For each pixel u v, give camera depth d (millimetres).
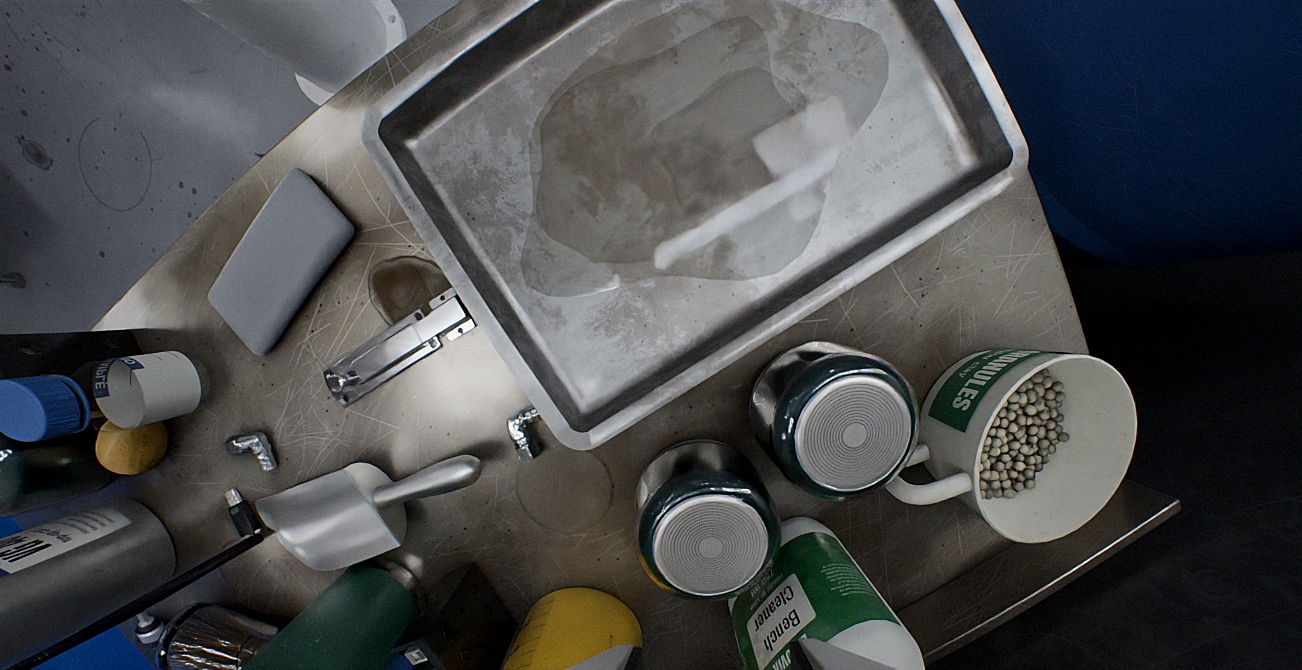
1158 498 276
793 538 287
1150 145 271
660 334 287
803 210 272
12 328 1172
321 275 274
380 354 284
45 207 1095
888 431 226
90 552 264
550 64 254
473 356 293
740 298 282
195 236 274
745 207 271
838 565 247
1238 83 212
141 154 1069
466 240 271
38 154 1065
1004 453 287
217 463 310
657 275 280
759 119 261
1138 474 333
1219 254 336
